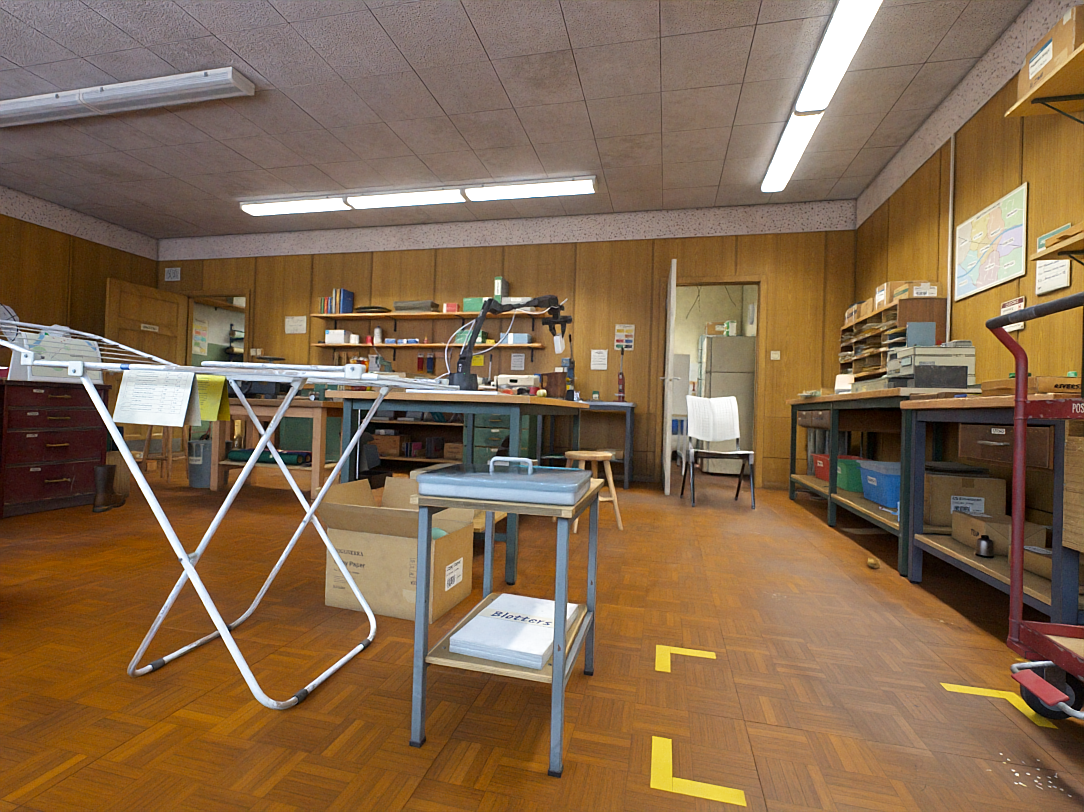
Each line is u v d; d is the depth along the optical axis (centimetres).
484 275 582.7
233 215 592.6
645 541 285.0
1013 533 129.2
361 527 174.4
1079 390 153.7
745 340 602.2
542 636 112.8
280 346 643.8
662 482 509.1
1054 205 239.7
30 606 171.3
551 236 564.1
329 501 186.4
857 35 273.1
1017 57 267.0
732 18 275.4
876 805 94.8
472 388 227.6
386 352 609.6
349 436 224.3
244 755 102.7
